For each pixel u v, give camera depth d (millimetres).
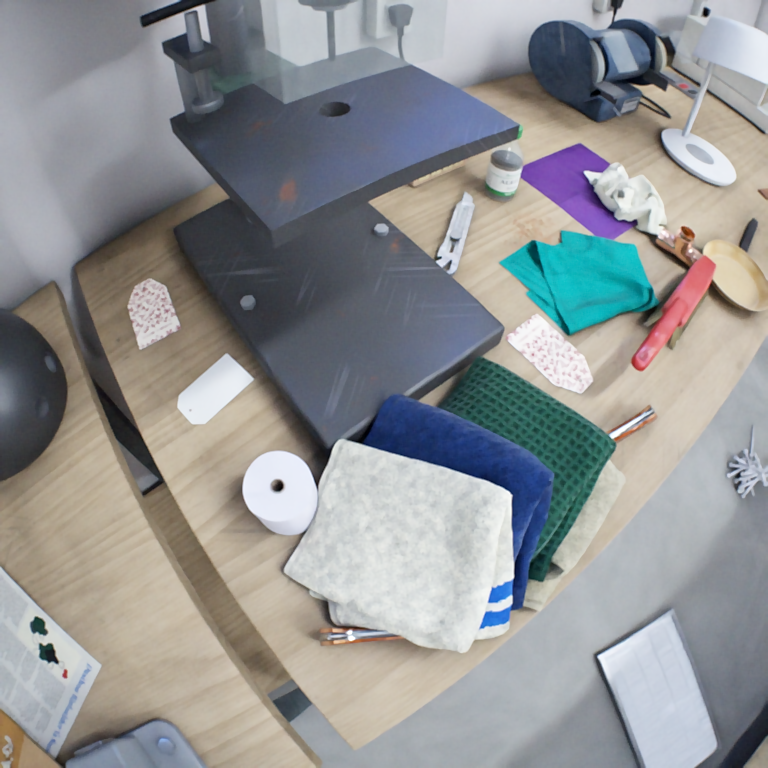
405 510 427
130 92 514
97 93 479
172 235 672
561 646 1198
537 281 637
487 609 407
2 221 502
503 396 502
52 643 388
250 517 481
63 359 565
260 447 518
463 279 636
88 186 577
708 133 926
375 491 442
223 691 391
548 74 808
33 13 319
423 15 702
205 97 303
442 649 422
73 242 624
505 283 636
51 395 494
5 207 492
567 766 1007
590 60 718
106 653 395
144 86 522
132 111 540
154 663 397
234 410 538
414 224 684
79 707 356
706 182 806
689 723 1015
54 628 398
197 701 382
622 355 587
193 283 626
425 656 419
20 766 288
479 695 1134
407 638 393
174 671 395
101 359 832
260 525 477
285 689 1130
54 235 589
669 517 1379
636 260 652
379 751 1049
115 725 354
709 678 1101
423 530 417
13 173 467
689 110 979
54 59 394
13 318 477
